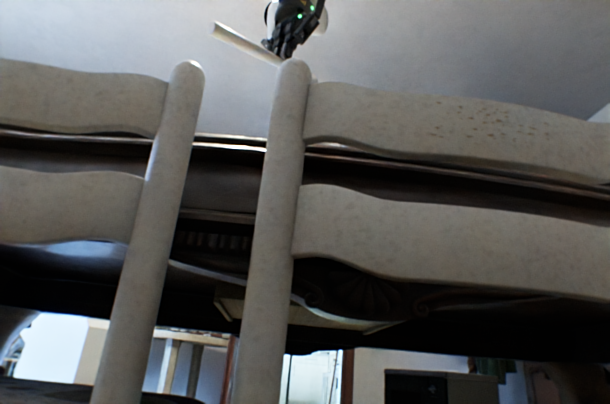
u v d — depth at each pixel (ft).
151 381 11.194
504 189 1.495
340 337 4.408
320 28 2.970
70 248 1.383
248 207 1.332
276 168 1.095
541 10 7.814
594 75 9.257
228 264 1.229
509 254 0.987
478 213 1.026
